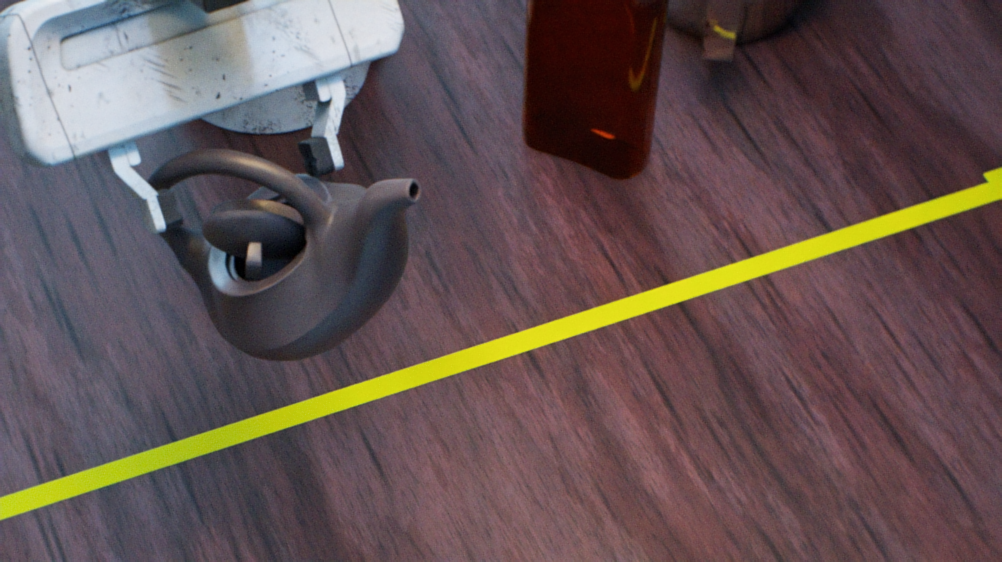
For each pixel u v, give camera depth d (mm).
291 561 1262
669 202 1426
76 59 964
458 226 1414
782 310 1373
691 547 1268
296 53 1004
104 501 1286
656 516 1280
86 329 1363
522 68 1499
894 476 1298
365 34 1016
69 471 1299
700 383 1338
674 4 1491
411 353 1352
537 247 1403
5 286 1384
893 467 1301
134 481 1295
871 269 1393
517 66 1500
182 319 1368
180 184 1435
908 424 1320
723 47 1399
